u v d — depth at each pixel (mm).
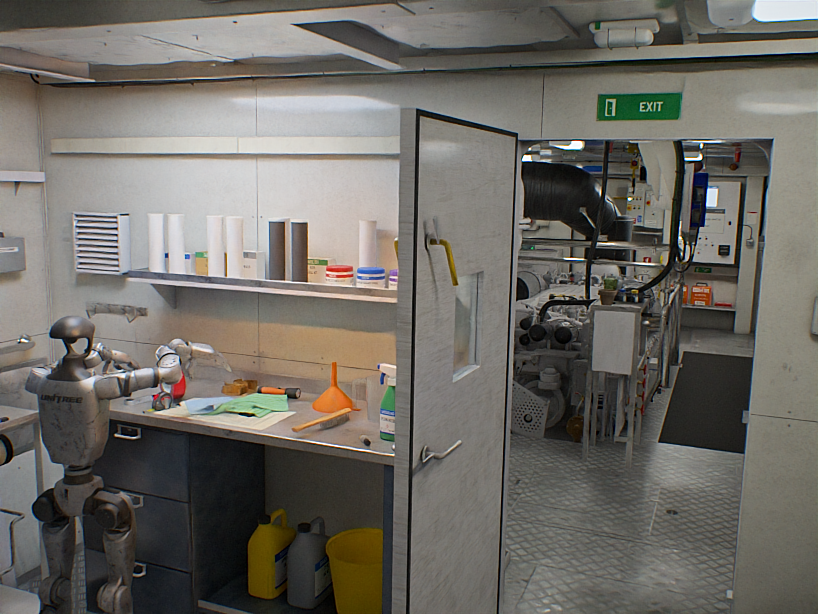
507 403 2889
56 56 2646
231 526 3078
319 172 3003
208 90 3142
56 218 3542
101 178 3411
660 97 2498
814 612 2539
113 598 2602
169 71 2870
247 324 3226
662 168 5702
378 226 2940
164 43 2334
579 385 5807
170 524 2855
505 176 2561
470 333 2480
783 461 2512
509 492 4532
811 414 2461
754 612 2611
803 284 2419
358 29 2196
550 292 7183
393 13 1552
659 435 5684
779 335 2465
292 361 3167
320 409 2878
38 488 2966
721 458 5183
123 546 2613
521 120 2681
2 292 3387
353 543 2997
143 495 2884
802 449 2485
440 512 2252
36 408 3567
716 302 9919
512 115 2690
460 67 2517
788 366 2467
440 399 2177
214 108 3143
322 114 2964
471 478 2491
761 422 2521
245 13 1592
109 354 2820
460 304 2858
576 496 4493
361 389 3043
